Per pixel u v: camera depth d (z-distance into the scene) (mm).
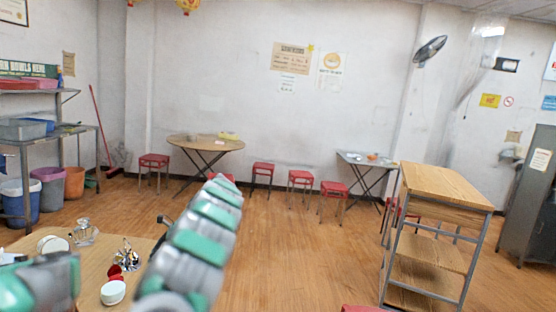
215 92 3934
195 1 3230
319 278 2350
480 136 4173
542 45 3905
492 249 3280
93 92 3785
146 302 336
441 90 4008
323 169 4225
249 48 3816
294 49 3831
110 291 921
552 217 2817
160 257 385
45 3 2827
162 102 3946
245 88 3932
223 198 569
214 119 4017
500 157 4223
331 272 2452
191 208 507
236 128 4054
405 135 3987
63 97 3236
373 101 4018
